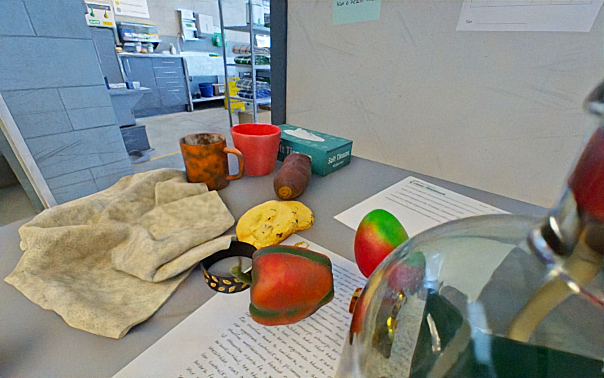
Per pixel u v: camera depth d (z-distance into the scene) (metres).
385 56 0.614
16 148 1.080
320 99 0.764
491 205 0.487
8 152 1.113
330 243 0.360
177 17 4.197
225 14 4.878
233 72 4.790
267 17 2.895
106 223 0.316
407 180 0.565
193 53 4.614
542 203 0.549
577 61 0.436
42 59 1.013
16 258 0.300
